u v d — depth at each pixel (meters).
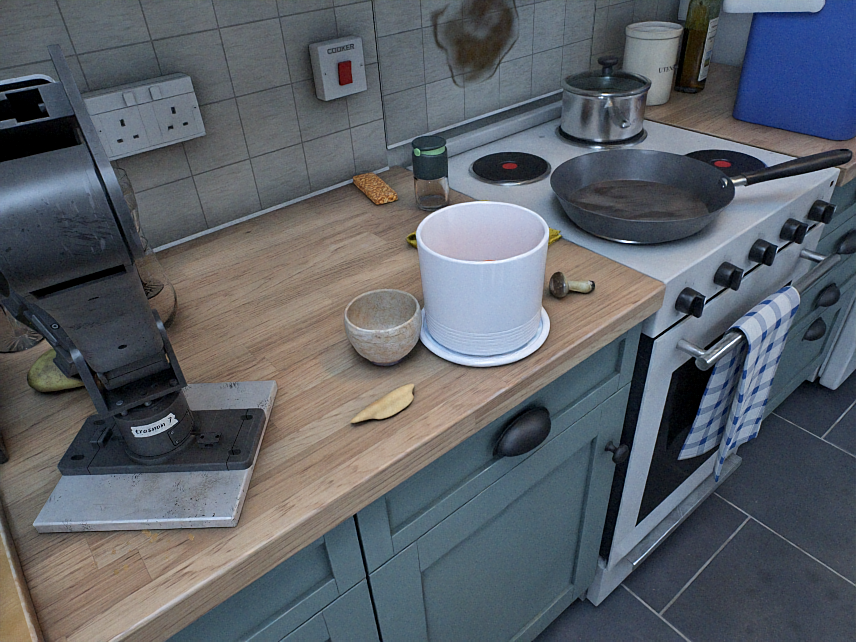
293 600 0.641
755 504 1.588
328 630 0.697
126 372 0.534
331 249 0.949
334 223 1.022
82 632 0.473
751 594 1.394
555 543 1.059
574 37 1.376
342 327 0.781
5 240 0.283
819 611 1.353
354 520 0.651
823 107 1.180
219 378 0.712
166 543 0.534
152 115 0.853
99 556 0.527
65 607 0.491
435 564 0.810
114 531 0.548
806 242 1.130
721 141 1.230
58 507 0.555
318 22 0.985
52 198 0.290
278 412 0.661
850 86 1.132
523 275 0.647
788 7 1.138
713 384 1.031
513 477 0.826
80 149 0.306
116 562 0.522
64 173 0.294
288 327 0.787
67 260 0.302
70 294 0.349
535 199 1.060
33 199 0.286
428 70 1.162
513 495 0.851
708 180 0.990
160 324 0.547
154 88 0.834
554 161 1.193
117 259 0.320
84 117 0.312
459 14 1.151
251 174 1.026
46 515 0.549
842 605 1.361
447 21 1.141
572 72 1.422
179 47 0.871
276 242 0.979
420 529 0.729
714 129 1.279
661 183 1.053
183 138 0.894
